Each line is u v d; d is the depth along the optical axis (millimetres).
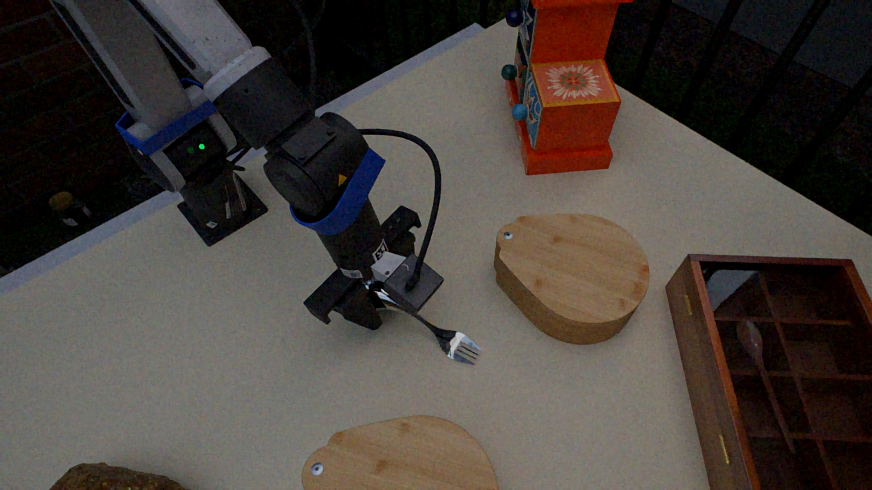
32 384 565
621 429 539
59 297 625
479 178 734
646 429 539
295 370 574
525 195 716
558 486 508
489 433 536
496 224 688
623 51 2054
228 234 675
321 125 408
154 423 541
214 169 612
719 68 2004
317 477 458
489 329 602
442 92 838
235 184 648
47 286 633
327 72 1958
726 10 783
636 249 595
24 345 590
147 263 652
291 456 523
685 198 714
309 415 546
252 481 510
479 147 769
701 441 528
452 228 684
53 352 586
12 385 565
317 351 586
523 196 715
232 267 649
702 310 533
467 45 909
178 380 567
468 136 782
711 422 508
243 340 594
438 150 765
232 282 637
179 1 359
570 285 568
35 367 576
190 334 598
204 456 523
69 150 1509
